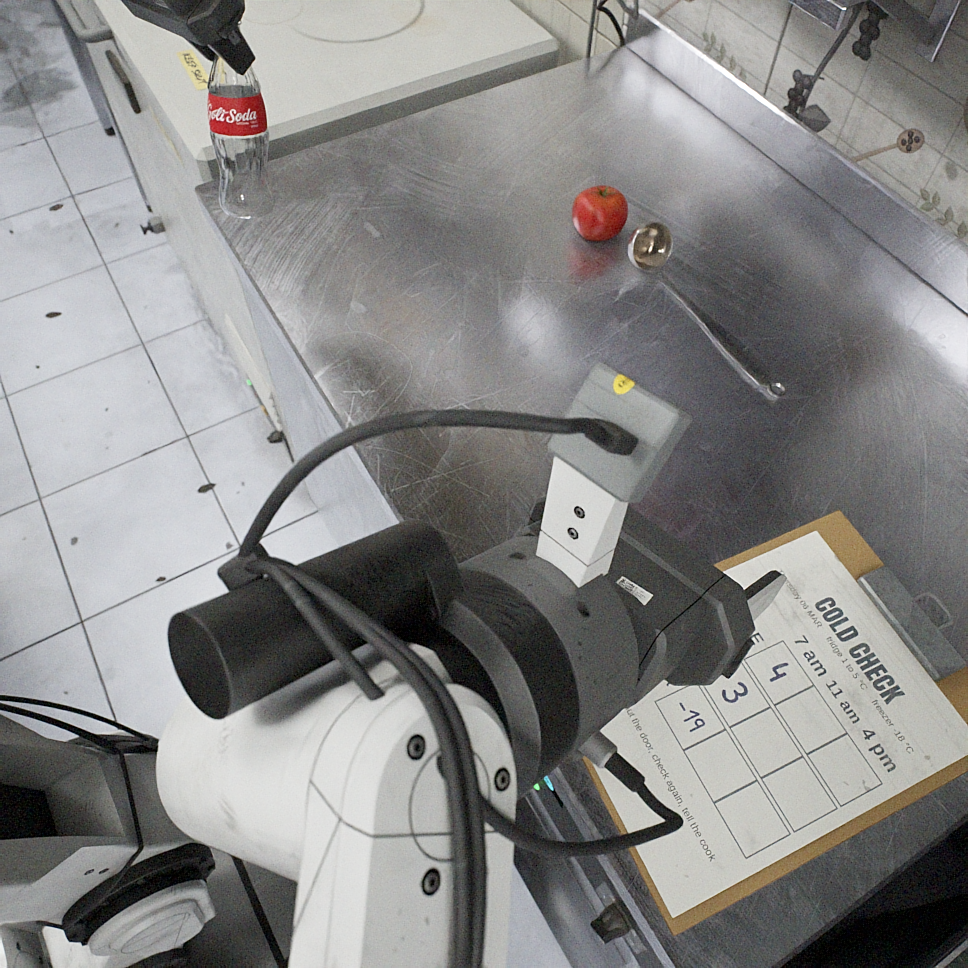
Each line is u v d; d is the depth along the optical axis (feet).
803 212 3.188
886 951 3.148
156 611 5.249
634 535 1.250
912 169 2.950
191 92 3.627
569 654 0.956
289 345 2.805
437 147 3.406
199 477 5.829
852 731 2.040
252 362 5.013
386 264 3.005
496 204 3.201
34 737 2.231
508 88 3.655
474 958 0.693
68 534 5.561
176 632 0.789
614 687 1.019
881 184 2.977
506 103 3.589
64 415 6.134
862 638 2.179
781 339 2.809
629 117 3.536
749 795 1.954
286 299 2.902
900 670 2.130
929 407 2.646
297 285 2.941
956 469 2.510
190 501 5.716
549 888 3.255
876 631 2.191
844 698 2.087
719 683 2.108
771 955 1.782
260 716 0.830
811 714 2.064
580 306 2.890
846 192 3.111
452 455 2.527
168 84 3.663
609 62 3.782
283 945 3.659
